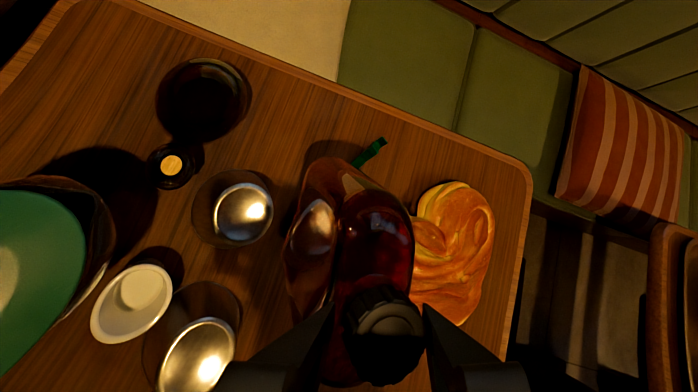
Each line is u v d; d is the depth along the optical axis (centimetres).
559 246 151.9
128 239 41.9
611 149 97.9
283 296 46.5
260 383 13.5
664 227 74.8
